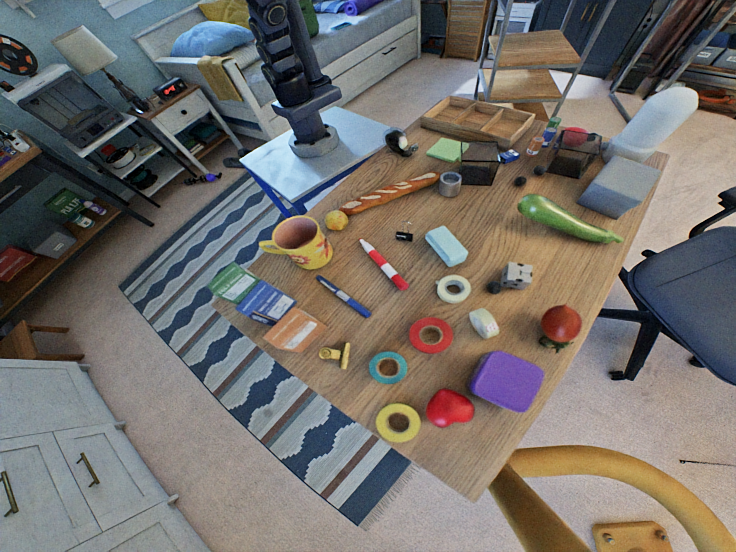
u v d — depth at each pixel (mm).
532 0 1662
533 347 395
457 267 480
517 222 500
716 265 627
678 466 759
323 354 425
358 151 790
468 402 350
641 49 1340
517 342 403
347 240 550
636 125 434
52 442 859
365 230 553
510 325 417
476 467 336
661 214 1187
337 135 813
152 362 1326
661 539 654
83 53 1178
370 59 1935
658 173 417
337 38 1650
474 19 1838
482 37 1966
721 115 1403
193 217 1784
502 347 405
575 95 1709
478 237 500
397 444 369
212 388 1200
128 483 910
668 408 842
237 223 1664
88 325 1533
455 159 594
